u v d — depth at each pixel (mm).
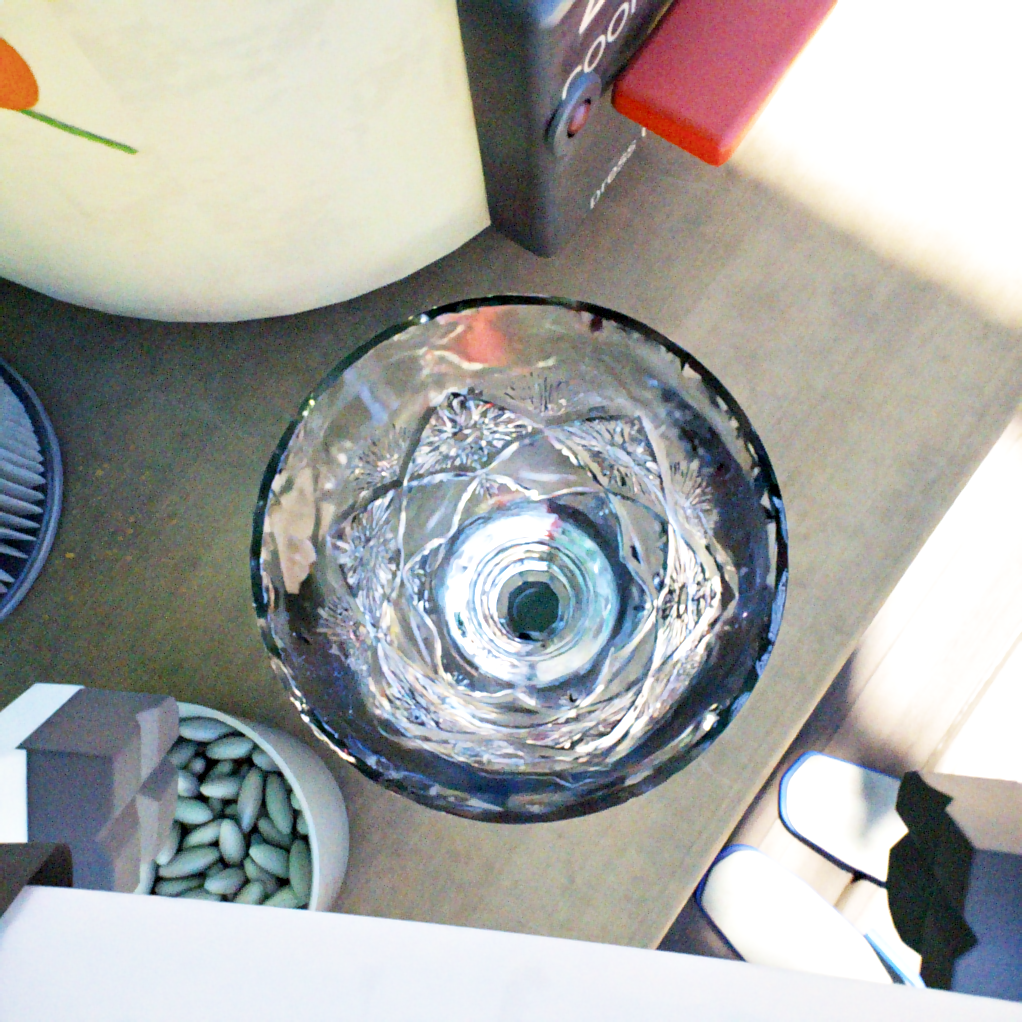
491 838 278
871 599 279
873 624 806
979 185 297
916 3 309
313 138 204
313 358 309
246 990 56
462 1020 55
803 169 303
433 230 260
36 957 58
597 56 208
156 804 112
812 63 309
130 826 106
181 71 175
